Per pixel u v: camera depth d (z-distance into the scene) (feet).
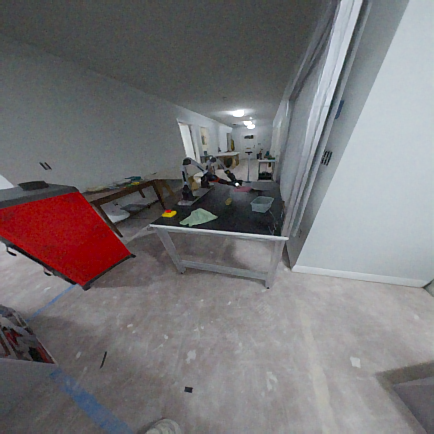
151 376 2.556
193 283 4.235
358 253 3.519
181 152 13.164
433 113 1.782
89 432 2.076
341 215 2.937
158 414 2.191
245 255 5.190
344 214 2.909
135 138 8.405
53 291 4.190
